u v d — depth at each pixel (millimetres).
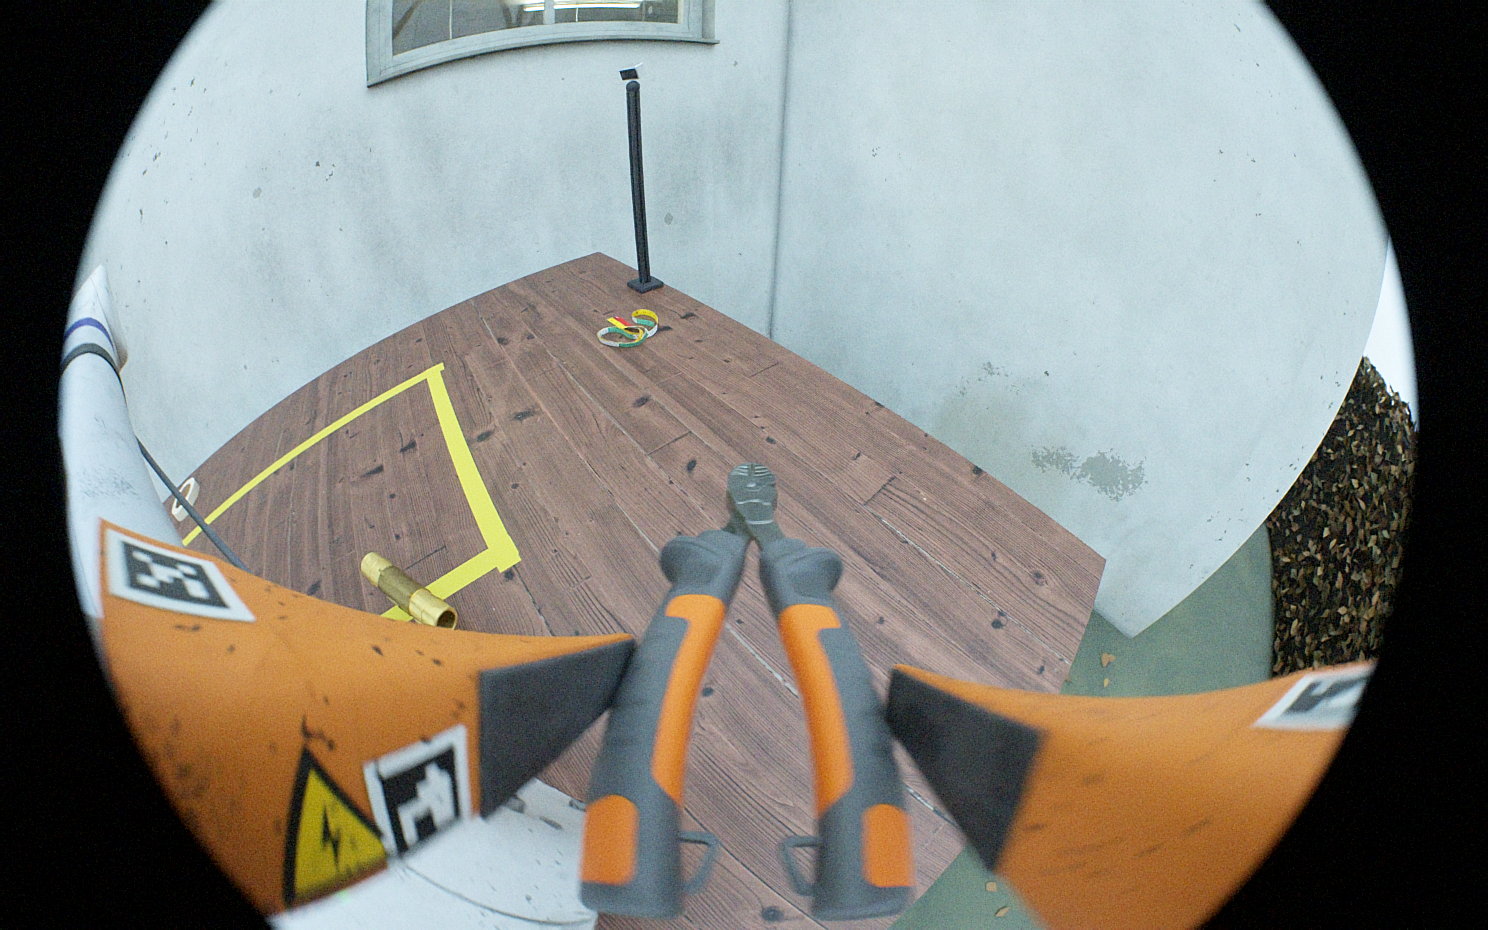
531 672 52
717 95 1073
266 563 324
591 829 52
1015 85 672
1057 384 1005
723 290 1596
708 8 862
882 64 905
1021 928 339
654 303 828
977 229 998
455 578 375
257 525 363
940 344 1284
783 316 1815
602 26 763
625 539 430
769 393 616
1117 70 430
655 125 1023
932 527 446
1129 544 938
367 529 403
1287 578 725
